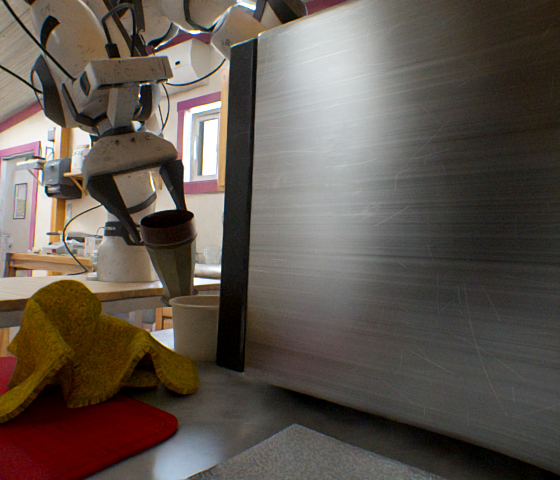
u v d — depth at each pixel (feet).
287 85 1.037
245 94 1.125
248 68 1.124
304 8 2.591
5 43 11.960
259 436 0.832
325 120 0.965
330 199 0.944
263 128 1.076
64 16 1.788
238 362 1.082
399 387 0.826
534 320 0.700
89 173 1.681
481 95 0.770
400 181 0.849
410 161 0.840
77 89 1.719
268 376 1.018
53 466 0.691
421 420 0.798
